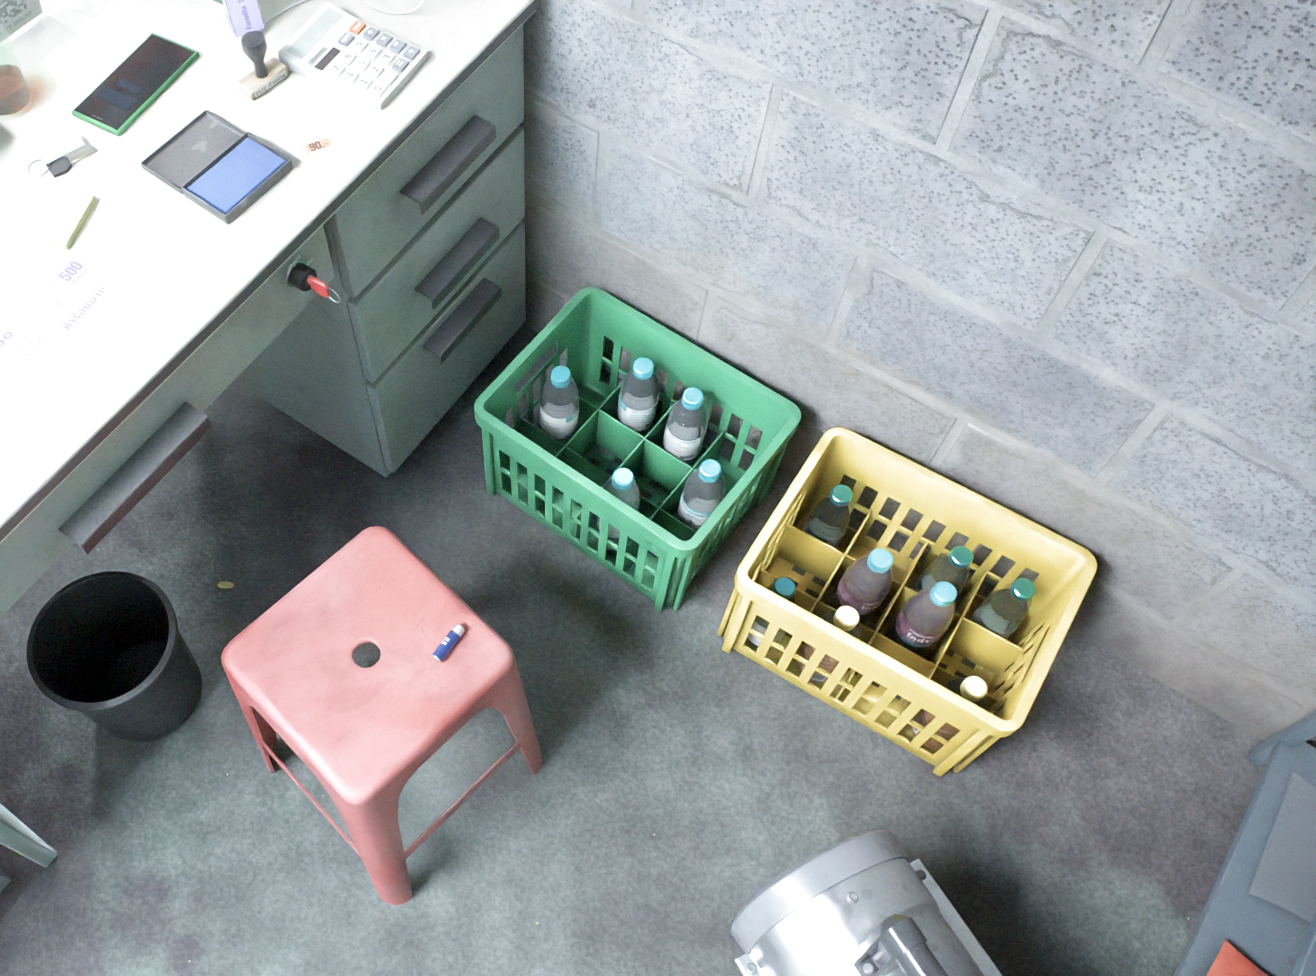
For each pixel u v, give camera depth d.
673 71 1.476
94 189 1.360
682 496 1.825
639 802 1.750
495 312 1.944
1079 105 1.168
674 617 1.886
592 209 1.785
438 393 1.923
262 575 1.955
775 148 1.466
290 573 1.954
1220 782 1.722
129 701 1.622
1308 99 1.010
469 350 1.937
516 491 1.938
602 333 1.947
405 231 1.546
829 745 1.778
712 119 1.496
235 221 1.327
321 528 1.992
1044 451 1.581
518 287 1.971
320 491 2.026
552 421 1.914
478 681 1.369
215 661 1.886
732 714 1.807
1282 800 1.607
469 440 2.062
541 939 1.665
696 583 1.913
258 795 1.780
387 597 1.426
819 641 1.649
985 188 1.317
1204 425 1.376
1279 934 1.523
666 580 1.776
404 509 2.002
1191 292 1.248
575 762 1.782
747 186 1.546
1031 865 1.682
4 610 1.256
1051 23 1.119
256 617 1.919
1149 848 1.684
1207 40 1.032
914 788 1.742
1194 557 1.549
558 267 1.959
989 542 1.725
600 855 1.716
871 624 1.867
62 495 1.234
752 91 1.422
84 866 1.742
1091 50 1.117
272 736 1.777
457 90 1.469
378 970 1.655
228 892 1.715
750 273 1.674
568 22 1.523
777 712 1.805
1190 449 1.414
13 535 1.201
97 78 1.447
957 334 1.516
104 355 1.246
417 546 1.967
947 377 1.587
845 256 1.533
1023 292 1.398
